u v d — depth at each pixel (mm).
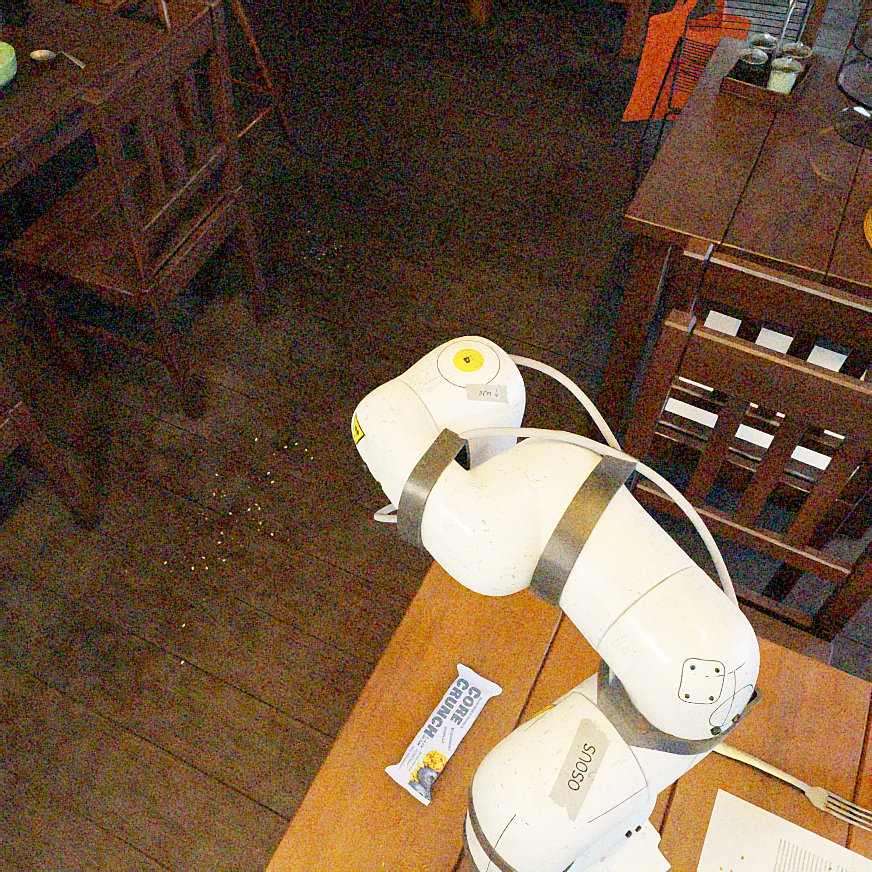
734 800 916
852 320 1141
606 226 2662
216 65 1749
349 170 2853
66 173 2853
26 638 1818
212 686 1750
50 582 1902
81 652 1798
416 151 2919
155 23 2347
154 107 2082
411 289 2488
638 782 485
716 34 2627
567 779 474
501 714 976
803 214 1537
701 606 445
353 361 2313
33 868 1541
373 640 1810
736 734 960
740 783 927
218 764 1653
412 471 500
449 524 489
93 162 2891
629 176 2822
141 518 2004
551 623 1045
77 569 1922
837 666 1769
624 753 484
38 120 1745
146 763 1655
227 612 1854
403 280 2513
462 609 1058
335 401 2224
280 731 1692
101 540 1968
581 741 486
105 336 2057
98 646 1806
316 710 1718
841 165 1628
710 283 1214
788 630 1344
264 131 2999
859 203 1555
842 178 1603
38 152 1818
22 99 1791
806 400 1073
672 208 1550
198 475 2080
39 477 2079
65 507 2025
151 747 1674
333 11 3544
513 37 3400
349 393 2241
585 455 511
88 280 1868
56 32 1968
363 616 1845
